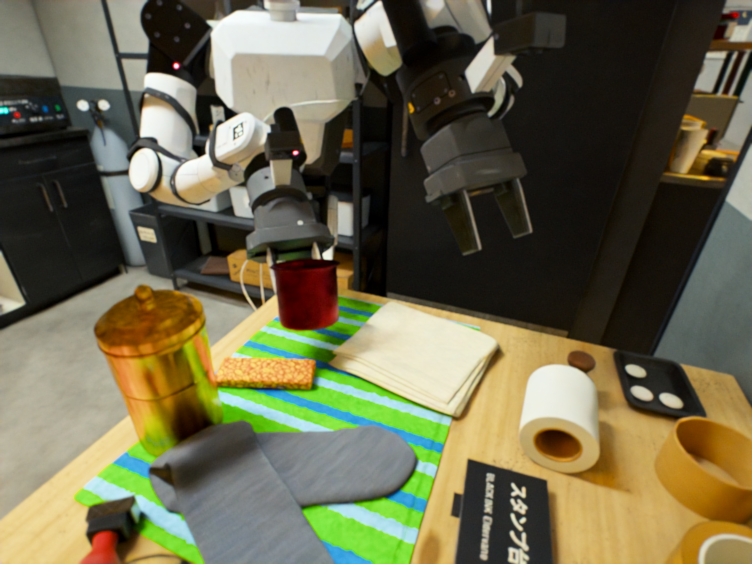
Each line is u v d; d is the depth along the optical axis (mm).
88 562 295
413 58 393
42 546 332
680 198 1501
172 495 361
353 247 1791
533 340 598
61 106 2049
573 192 1537
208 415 413
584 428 370
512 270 1765
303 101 779
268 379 488
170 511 358
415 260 1920
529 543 330
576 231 1596
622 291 1728
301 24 733
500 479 380
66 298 2301
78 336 1998
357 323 621
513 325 1883
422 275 1943
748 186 610
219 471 371
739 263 590
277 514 348
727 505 353
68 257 2201
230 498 355
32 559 324
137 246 2601
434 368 511
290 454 404
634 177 1478
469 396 483
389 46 419
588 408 394
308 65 739
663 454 399
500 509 354
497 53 343
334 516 358
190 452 359
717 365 590
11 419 1539
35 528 345
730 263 614
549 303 1771
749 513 356
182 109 777
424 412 467
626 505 377
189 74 783
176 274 2326
